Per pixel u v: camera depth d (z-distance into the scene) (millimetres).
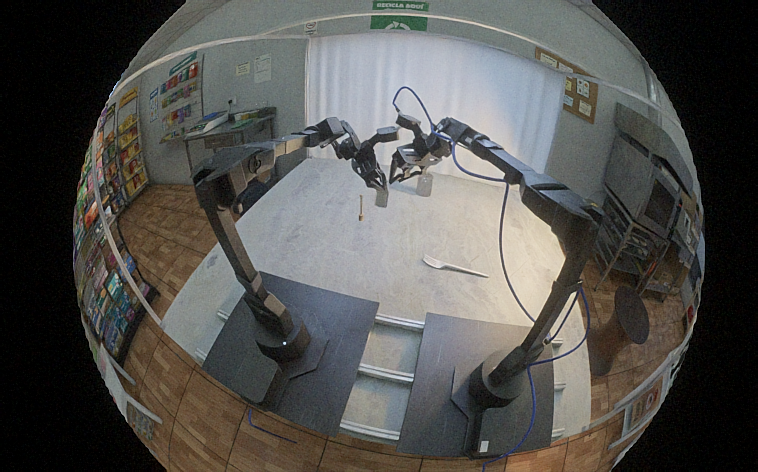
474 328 623
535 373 506
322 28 1383
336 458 818
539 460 701
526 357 362
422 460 834
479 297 736
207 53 1456
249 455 709
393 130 572
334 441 894
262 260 797
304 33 1415
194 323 566
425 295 737
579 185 1758
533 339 348
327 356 545
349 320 628
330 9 1245
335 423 419
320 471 742
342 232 931
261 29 1353
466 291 753
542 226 1057
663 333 1059
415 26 1301
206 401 877
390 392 512
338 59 1048
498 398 403
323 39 966
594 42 777
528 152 1145
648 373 814
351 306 661
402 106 1169
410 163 536
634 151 1007
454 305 712
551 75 825
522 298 734
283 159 2264
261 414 932
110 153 1372
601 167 1562
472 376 496
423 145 553
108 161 1358
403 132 1262
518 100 989
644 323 816
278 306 441
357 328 612
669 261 1413
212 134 1639
